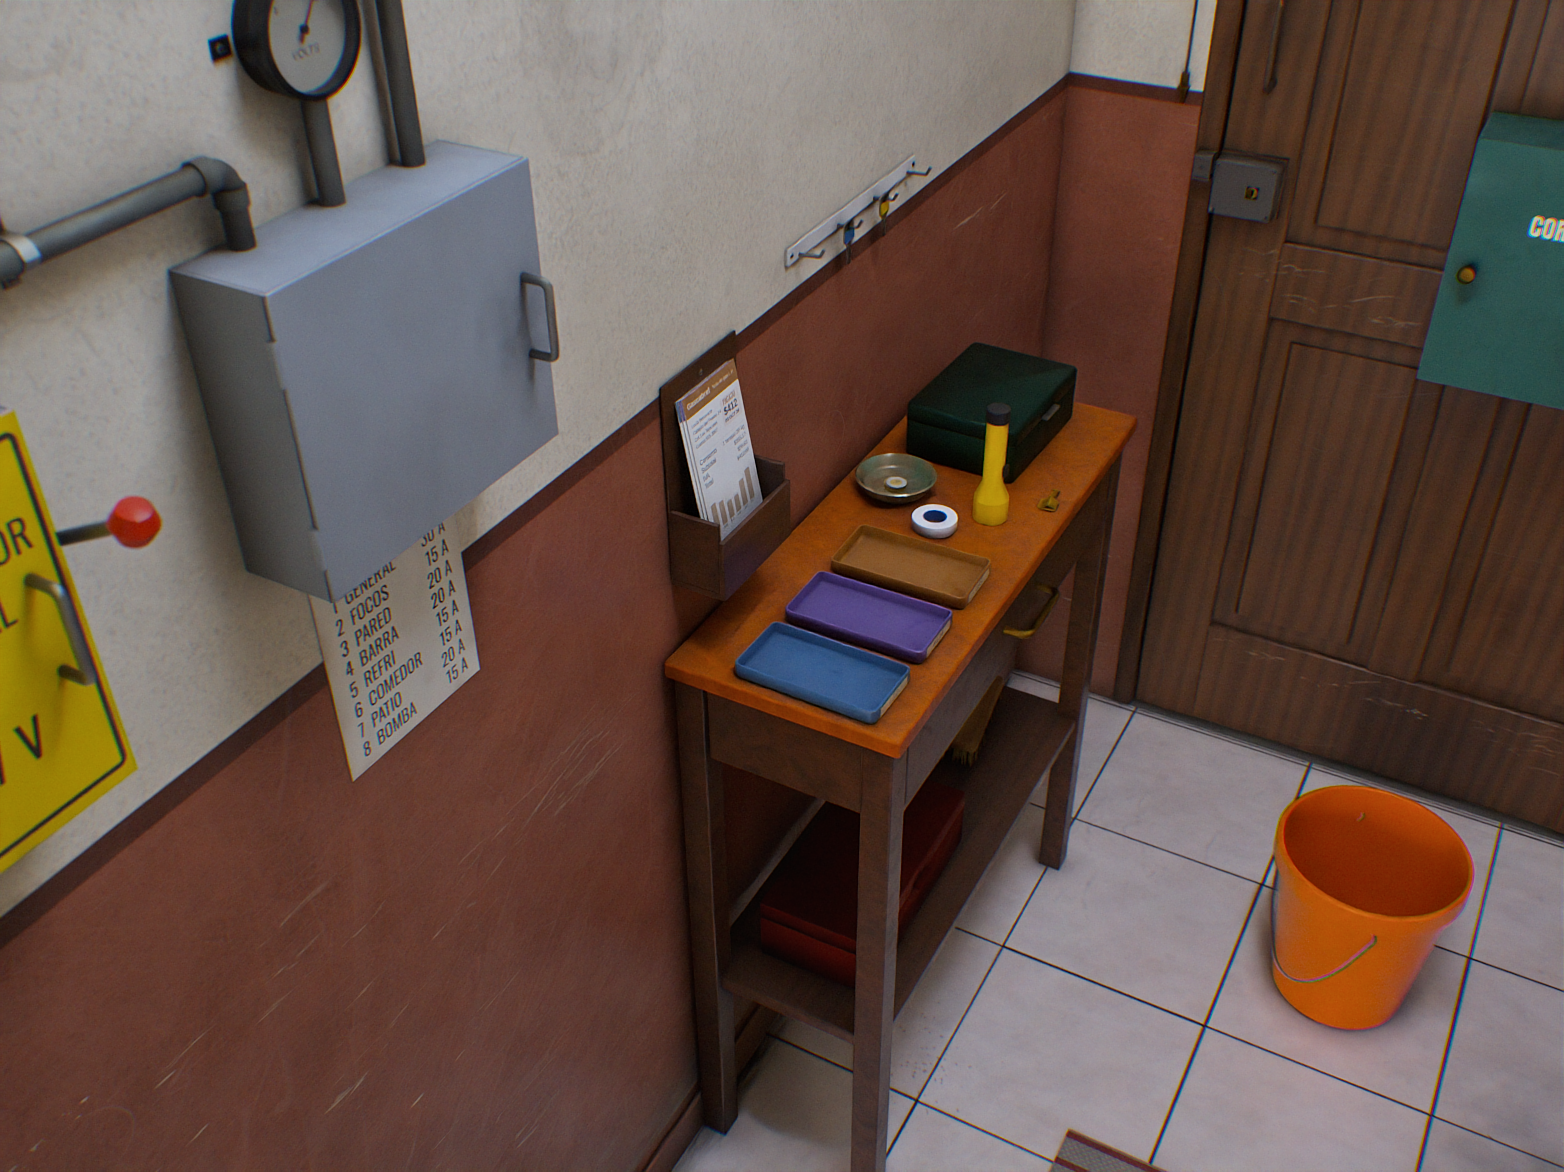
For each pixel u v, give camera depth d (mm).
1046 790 2631
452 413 1060
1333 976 2146
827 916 1863
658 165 1348
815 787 1628
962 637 1641
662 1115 1978
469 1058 1492
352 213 977
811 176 1613
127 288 888
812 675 1587
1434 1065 2167
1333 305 2247
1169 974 2304
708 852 1768
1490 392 2084
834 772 1601
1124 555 2648
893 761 1540
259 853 1131
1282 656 2605
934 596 1685
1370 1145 2064
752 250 1544
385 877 1282
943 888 2019
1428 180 2096
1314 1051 2188
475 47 1094
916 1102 2127
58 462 879
